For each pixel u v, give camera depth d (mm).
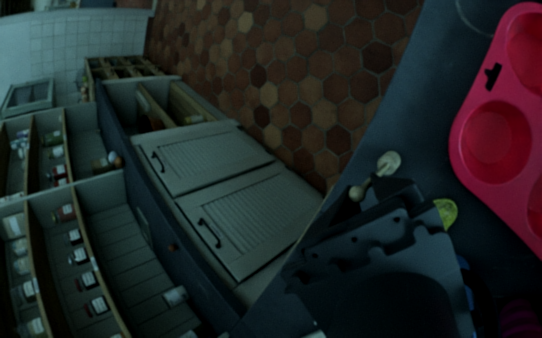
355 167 260
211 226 861
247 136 1522
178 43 2090
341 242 93
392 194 98
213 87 1825
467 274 76
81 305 727
